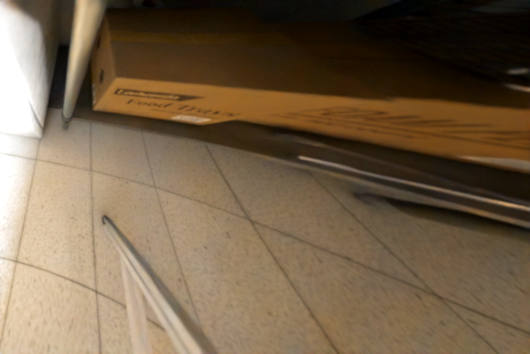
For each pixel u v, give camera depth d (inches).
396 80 16.07
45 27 19.99
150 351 16.12
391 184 20.46
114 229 20.96
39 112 23.38
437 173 21.28
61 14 39.24
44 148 31.30
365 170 20.94
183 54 15.72
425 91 15.54
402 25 18.63
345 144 22.24
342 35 19.02
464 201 20.25
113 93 17.52
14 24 9.47
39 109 23.04
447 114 16.17
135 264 15.84
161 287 13.84
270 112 16.38
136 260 15.70
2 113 14.43
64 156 30.39
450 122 16.94
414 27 19.21
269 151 21.31
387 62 17.06
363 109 16.94
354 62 17.12
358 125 19.32
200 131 22.30
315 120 19.80
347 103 13.63
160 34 17.61
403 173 21.06
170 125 22.69
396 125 18.34
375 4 32.38
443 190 19.90
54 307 22.02
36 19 14.77
